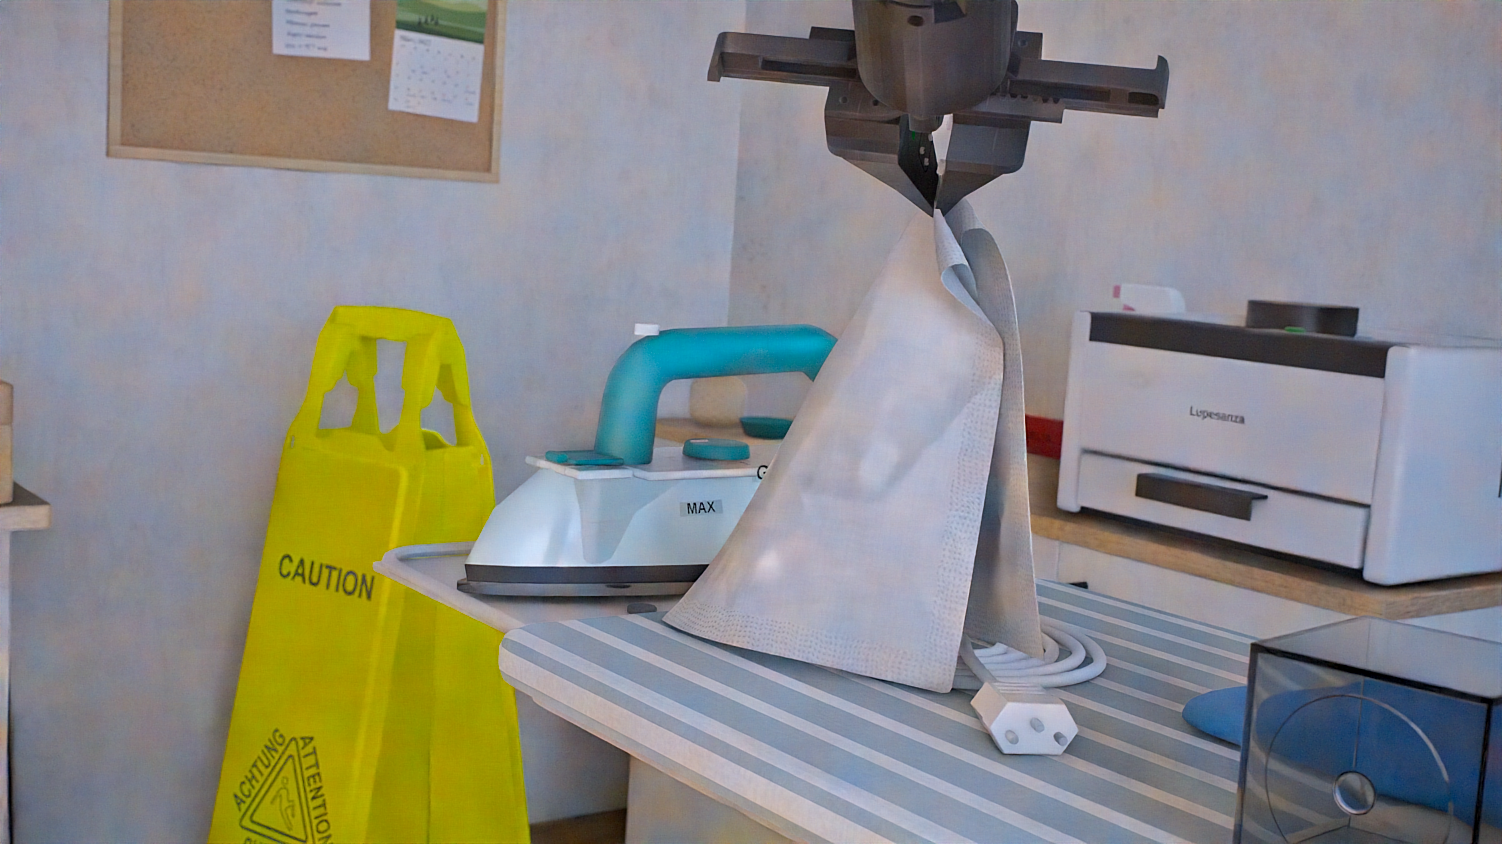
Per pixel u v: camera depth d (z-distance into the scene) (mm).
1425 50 1965
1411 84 1980
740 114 3019
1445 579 1661
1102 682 799
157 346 2503
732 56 683
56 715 2496
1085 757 683
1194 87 2228
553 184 2833
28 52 2348
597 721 746
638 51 2888
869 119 669
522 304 2831
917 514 758
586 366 2917
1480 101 1913
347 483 2089
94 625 2508
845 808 615
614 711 734
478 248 2772
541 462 981
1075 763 674
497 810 2223
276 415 2620
